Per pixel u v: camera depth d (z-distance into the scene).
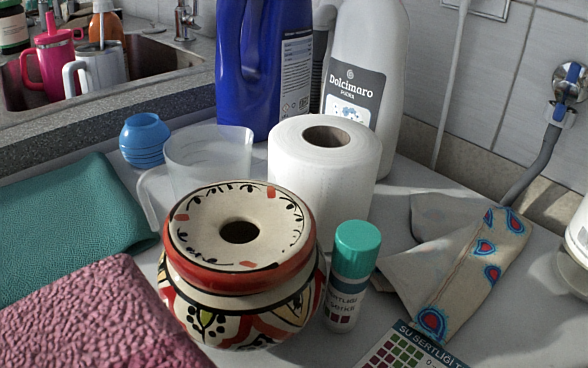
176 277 0.203
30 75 0.734
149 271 0.290
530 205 0.431
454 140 0.488
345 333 0.253
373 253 0.206
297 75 0.477
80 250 0.287
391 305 0.277
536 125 0.393
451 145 0.494
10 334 0.097
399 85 0.364
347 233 0.213
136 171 0.417
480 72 0.424
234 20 0.394
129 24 1.004
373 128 0.384
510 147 0.428
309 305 0.211
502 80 0.406
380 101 0.367
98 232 0.307
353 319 0.246
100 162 0.396
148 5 1.046
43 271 0.261
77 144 0.429
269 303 0.195
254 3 0.429
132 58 0.907
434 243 0.308
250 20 0.444
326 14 0.529
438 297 0.270
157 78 0.552
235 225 0.291
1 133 0.382
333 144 0.337
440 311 0.259
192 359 0.105
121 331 0.109
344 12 0.355
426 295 0.274
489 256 0.306
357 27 0.351
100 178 0.369
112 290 0.121
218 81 0.441
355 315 0.244
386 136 0.387
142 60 0.896
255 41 0.446
